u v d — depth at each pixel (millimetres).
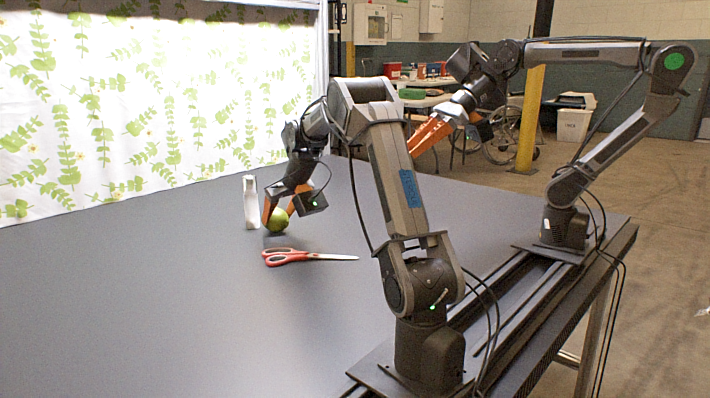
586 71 6233
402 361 563
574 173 868
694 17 5360
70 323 751
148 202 1332
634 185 3892
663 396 1552
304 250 1017
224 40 1495
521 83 6846
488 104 4611
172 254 998
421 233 547
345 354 673
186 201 1341
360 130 583
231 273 914
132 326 742
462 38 7103
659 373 1660
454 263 541
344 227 1147
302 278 894
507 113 4438
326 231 1122
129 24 1264
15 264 955
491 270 862
